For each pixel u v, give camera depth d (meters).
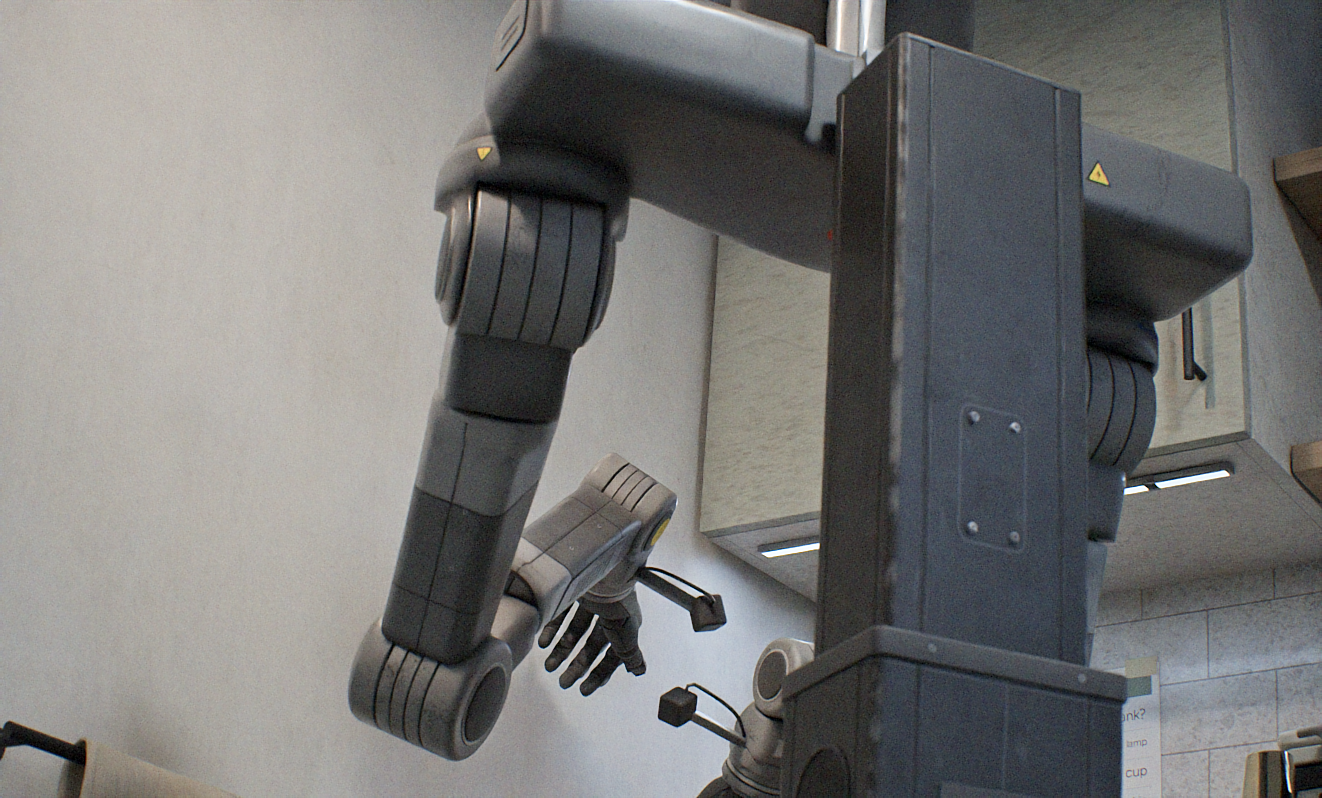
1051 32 2.213
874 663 1.152
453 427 1.451
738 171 1.432
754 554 2.286
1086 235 1.474
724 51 1.371
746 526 2.214
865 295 1.296
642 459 2.207
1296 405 2.057
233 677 1.689
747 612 2.317
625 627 1.883
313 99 1.891
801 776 1.196
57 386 1.594
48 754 1.522
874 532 1.217
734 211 1.481
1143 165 1.484
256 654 1.715
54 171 1.627
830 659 1.195
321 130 1.893
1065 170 1.344
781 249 1.525
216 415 1.727
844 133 1.377
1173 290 1.535
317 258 1.860
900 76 1.320
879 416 1.244
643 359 2.241
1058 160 1.346
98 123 1.674
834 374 1.315
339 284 1.878
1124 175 1.473
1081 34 2.189
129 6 1.723
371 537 1.853
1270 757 1.678
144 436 1.658
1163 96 2.102
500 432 1.441
